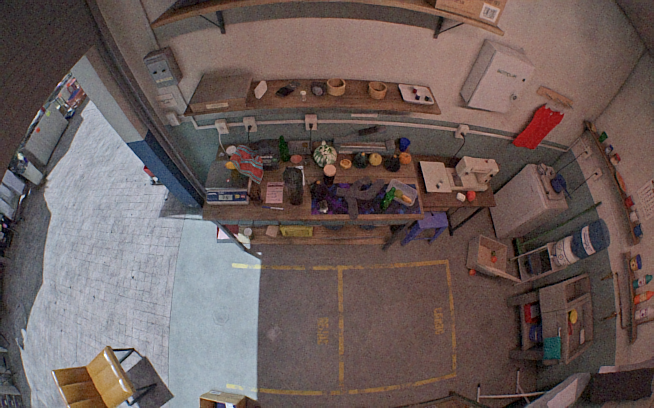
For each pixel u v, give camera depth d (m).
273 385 1.699
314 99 1.131
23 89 0.349
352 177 1.561
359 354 1.821
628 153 0.693
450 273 2.106
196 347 1.825
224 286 2.095
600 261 1.025
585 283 1.153
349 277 2.131
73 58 0.574
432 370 1.702
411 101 1.114
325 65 1.136
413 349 1.811
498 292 1.976
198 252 2.237
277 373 1.751
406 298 2.026
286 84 1.192
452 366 1.697
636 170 0.620
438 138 1.614
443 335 1.844
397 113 1.429
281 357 1.818
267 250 2.251
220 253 2.236
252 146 1.688
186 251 2.239
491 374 1.593
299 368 1.774
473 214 1.861
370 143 1.622
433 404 1.446
